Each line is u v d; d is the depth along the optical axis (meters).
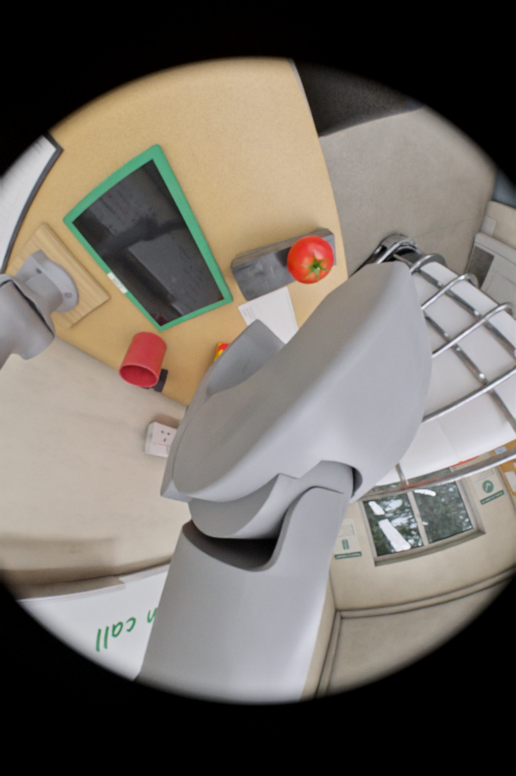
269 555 0.052
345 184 0.584
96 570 0.207
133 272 0.238
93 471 0.298
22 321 0.150
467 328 0.449
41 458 0.219
